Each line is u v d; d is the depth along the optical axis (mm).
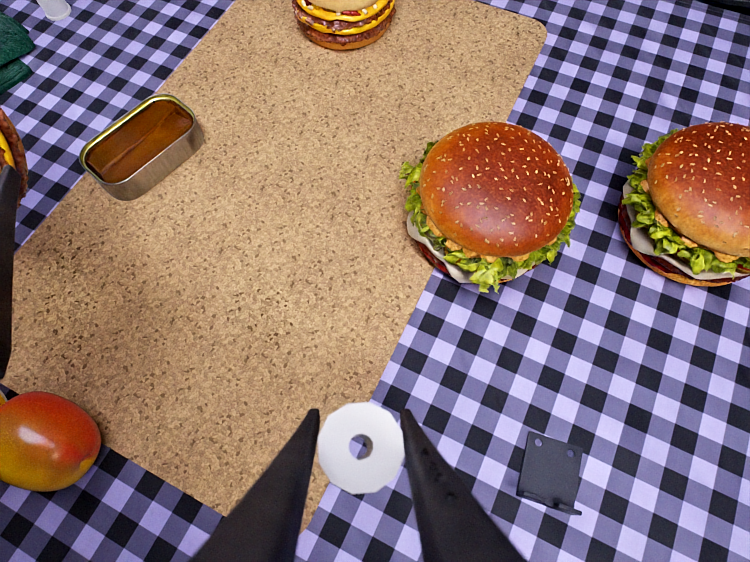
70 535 341
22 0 569
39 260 426
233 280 413
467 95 489
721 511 336
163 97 466
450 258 362
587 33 524
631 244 403
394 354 387
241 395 374
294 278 413
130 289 412
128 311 404
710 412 363
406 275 411
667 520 335
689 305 397
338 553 332
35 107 502
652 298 400
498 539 95
